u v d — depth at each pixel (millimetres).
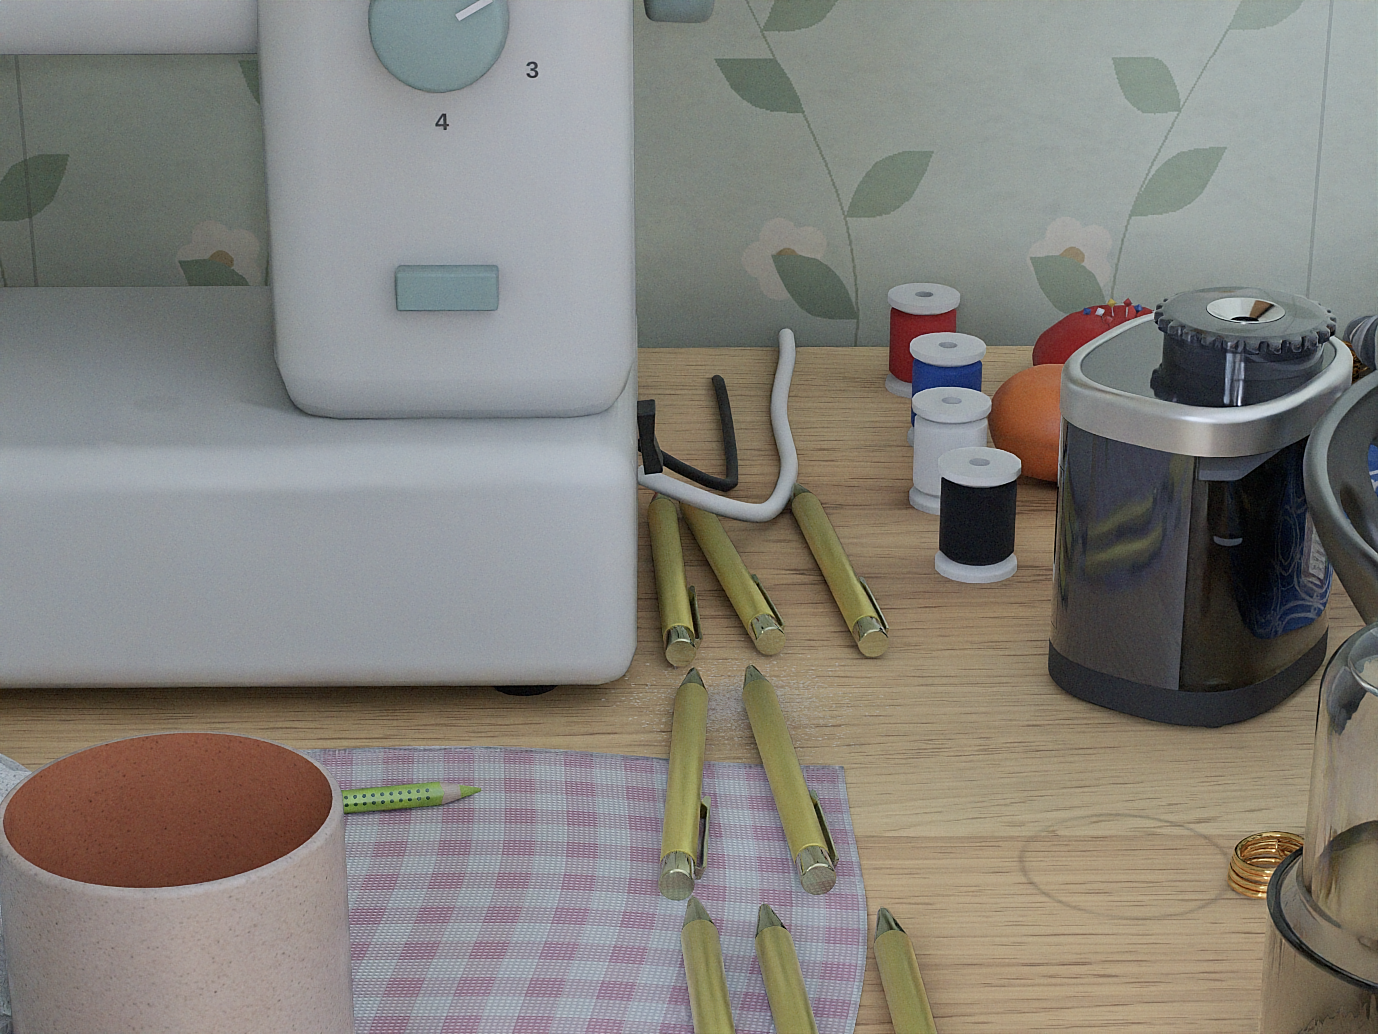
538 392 917
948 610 1001
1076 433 908
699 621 982
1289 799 880
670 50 1212
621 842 856
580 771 894
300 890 688
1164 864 845
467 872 840
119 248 1240
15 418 926
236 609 914
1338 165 1234
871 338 1260
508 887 833
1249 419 881
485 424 921
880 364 1217
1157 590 905
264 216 1236
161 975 678
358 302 904
